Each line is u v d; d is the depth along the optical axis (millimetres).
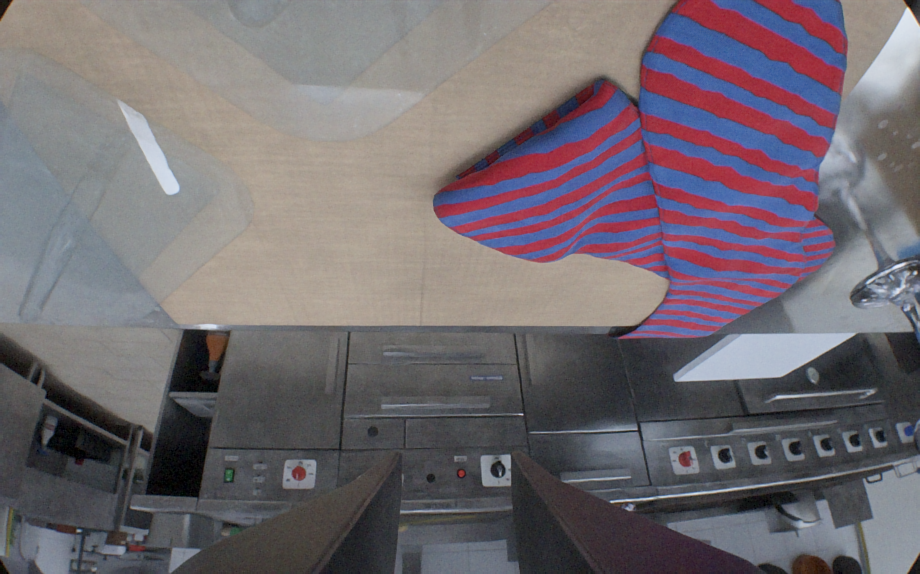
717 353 1170
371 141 159
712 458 1504
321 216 192
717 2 116
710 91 142
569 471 1434
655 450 1498
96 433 3174
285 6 116
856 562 1957
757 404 1610
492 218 178
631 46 131
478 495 1362
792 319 317
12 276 222
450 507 1312
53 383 2794
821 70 134
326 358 1534
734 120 153
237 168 165
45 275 223
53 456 3336
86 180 163
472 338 1638
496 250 203
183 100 138
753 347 1150
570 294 260
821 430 1603
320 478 1332
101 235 193
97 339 2234
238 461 1325
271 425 1397
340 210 189
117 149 152
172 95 136
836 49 127
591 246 213
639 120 151
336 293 247
